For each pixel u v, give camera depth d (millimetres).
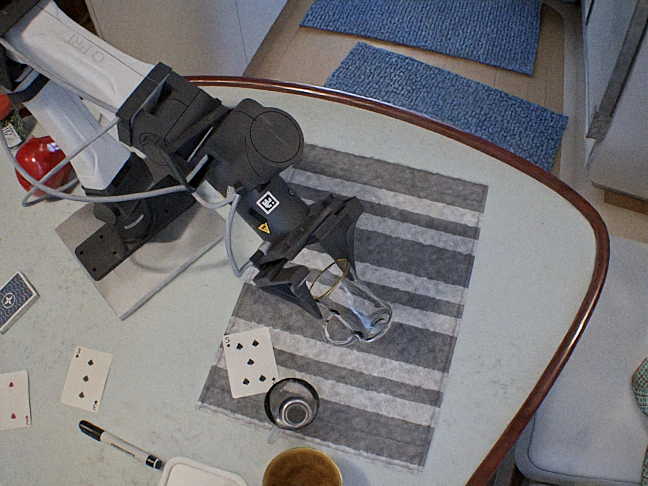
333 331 775
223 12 1659
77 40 517
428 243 837
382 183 894
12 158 473
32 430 711
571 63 2035
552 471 932
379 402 723
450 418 710
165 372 756
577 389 987
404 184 892
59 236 860
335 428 708
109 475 681
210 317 796
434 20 2145
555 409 974
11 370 758
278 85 1002
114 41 1628
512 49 2054
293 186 898
